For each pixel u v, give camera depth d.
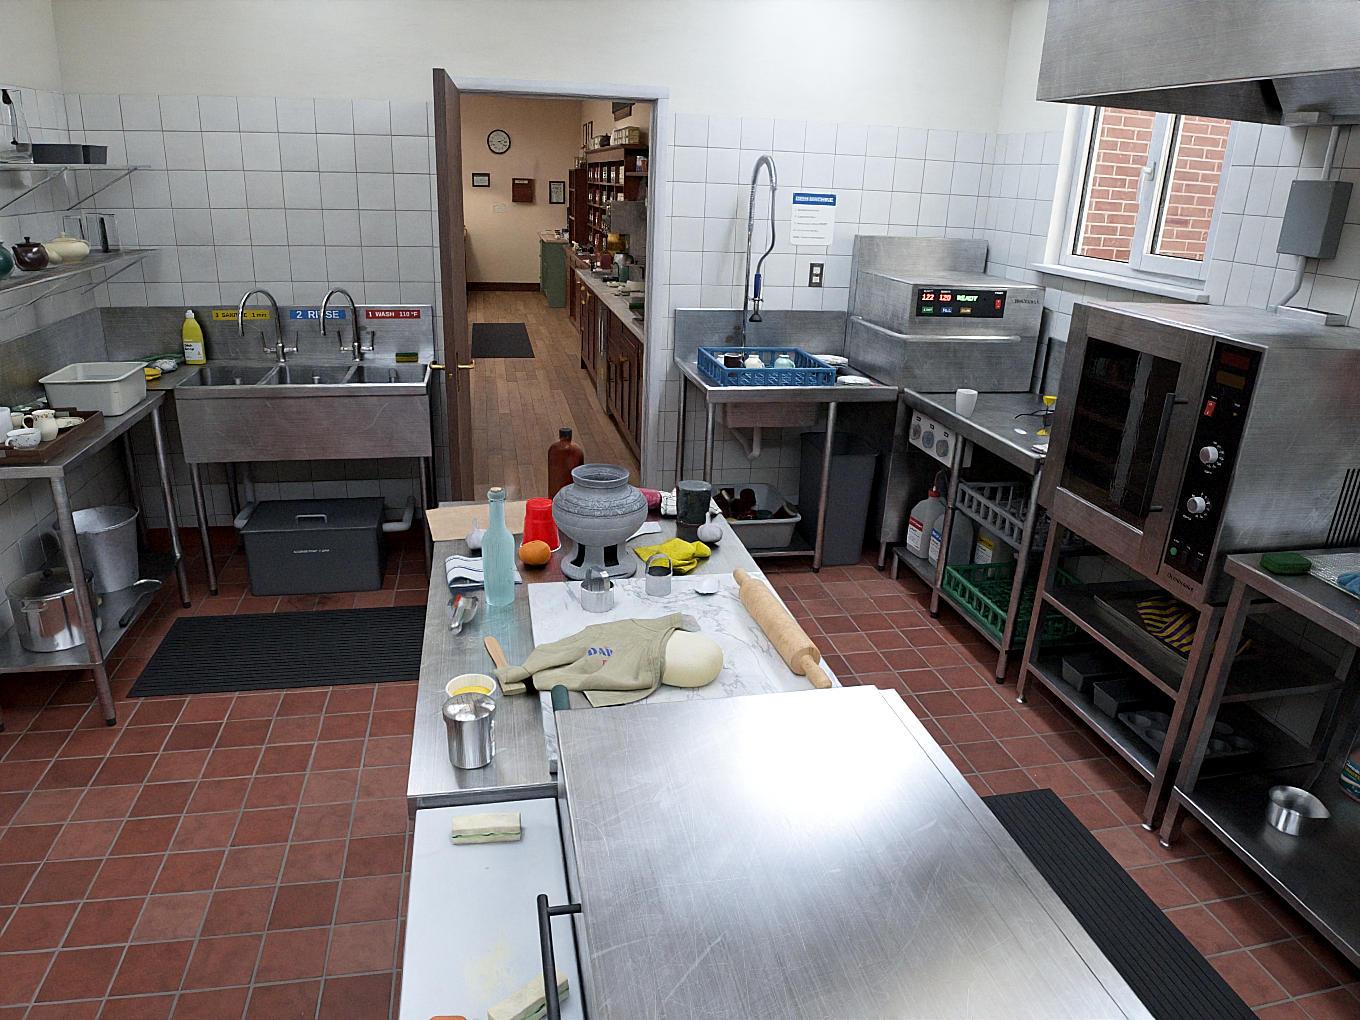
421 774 1.274
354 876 2.276
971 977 0.816
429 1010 0.919
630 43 3.812
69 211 3.502
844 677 3.314
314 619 3.563
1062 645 3.286
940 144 4.238
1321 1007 1.961
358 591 3.821
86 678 3.083
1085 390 2.727
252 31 3.508
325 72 3.616
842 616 3.780
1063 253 3.942
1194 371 2.239
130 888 2.186
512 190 13.062
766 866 0.948
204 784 2.585
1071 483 2.884
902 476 4.045
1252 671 2.536
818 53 3.980
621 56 3.824
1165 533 2.365
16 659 2.729
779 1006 0.782
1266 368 2.032
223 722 2.885
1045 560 2.998
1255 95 2.611
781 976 0.813
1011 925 0.877
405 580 3.948
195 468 3.525
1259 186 2.800
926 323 3.807
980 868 0.953
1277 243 2.747
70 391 2.933
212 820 2.442
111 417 2.982
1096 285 3.625
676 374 4.386
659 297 4.221
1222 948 2.131
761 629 1.677
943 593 3.677
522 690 1.486
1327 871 2.107
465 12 3.642
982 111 4.220
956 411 3.546
